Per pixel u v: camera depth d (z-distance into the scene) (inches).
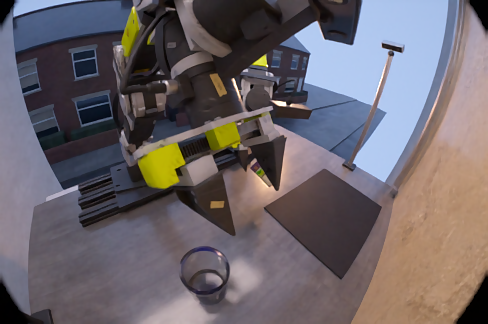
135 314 8.35
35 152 32.84
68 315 5.96
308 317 9.59
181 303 10.00
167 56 5.38
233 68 5.03
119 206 15.13
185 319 9.00
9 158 18.98
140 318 8.21
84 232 12.78
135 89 3.84
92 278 9.48
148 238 14.29
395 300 6.26
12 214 15.84
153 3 3.85
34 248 8.83
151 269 11.84
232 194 20.83
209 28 3.93
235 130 5.33
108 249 12.23
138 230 14.76
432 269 5.01
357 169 28.27
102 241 12.69
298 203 20.25
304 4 3.11
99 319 6.96
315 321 9.25
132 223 15.27
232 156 26.00
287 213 18.81
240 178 23.52
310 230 16.93
